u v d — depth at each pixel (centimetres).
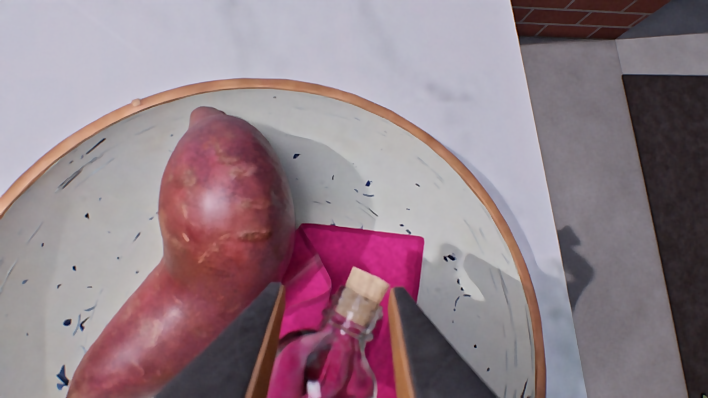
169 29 26.5
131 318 17.2
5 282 18.2
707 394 121.7
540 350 20.8
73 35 25.3
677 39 145.7
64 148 18.2
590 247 123.6
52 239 19.5
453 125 29.3
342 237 24.9
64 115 24.3
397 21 30.0
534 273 28.5
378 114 21.5
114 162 20.2
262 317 10.8
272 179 16.1
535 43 133.3
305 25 28.5
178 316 16.8
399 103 28.8
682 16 148.3
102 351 17.0
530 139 30.4
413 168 23.2
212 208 14.8
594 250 123.7
